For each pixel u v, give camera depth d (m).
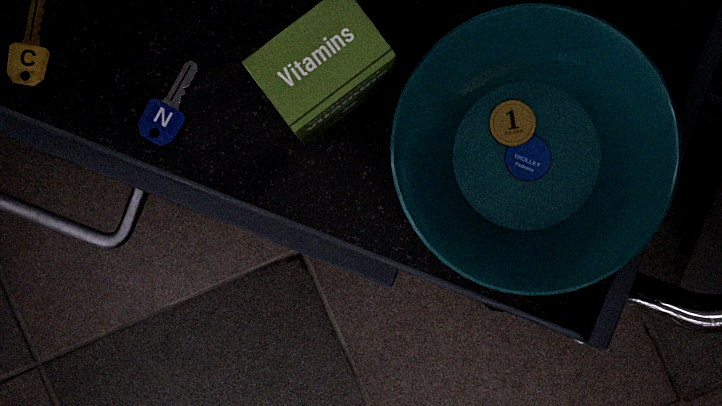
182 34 0.820
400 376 1.681
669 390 1.676
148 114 0.818
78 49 0.821
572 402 1.678
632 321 1.676
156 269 1.684
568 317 0.818
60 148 0.847
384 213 0.819
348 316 1.681
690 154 1.674
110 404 1.685
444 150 0.804
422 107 0.774
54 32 0.821
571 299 0.818
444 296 1.679
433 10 0.818
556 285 0.760
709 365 1.675
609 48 0.767
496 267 0.772
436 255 0.759
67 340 1.686
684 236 1.664
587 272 0.763
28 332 1.687
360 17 0.732
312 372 1.682
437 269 0.819
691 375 1.676
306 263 1.683
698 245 1.556
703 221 1.590
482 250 0.782
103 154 0.847
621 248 0.764
